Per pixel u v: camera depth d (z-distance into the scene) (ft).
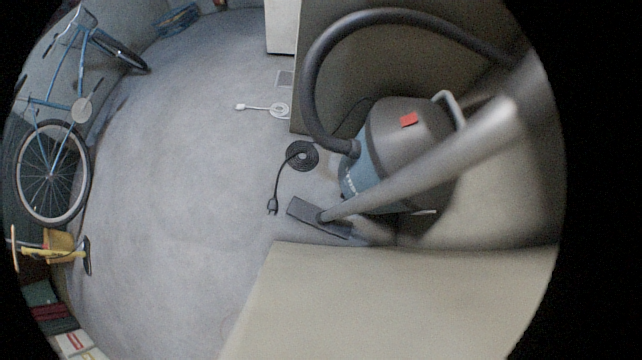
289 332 0.177
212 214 1.742
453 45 0.377
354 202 0.816
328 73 1.068
